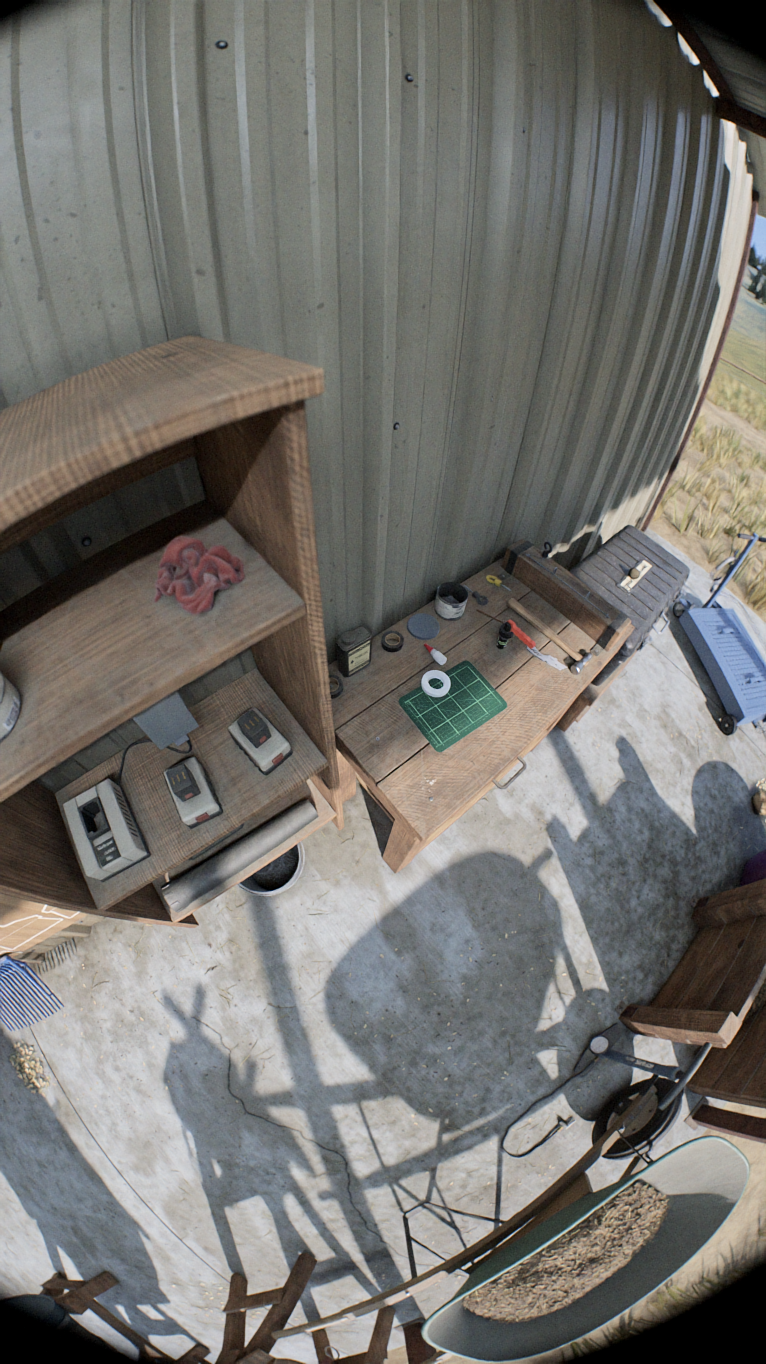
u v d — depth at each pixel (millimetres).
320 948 1388
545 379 901
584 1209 326
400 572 1116
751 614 2411
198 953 1355
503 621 1213
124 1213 523
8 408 313
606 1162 678
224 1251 473
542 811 1689
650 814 1630
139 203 256
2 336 276
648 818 1620
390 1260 479
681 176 485
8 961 943
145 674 398
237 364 281
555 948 1334
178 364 302
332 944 1398
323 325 520
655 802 1662
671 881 1427
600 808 1674
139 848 651
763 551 2951
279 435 307
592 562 1627
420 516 1012
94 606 457
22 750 343
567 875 1511
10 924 887
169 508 589
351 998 1270
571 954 1310
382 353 590
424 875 1555
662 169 455
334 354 569
